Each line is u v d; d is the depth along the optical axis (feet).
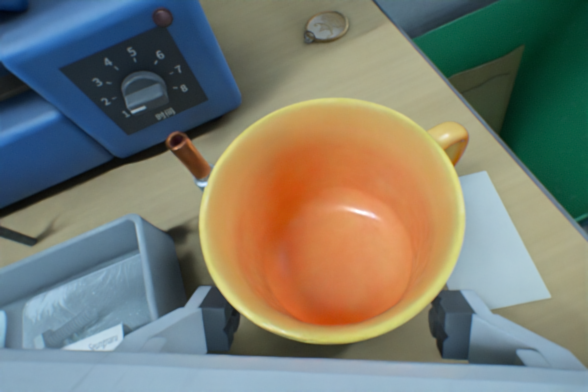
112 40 0.553
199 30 0.596
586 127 2.087
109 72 0.594
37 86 0.570
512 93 2.486
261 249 0.587
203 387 0.236
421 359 0.539
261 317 0.343
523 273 0.566
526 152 2.627
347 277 0.594
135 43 0.569
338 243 0.623
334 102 0.447
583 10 1.842
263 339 0.594
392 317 0.324
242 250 0.484
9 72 0.725
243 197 0.490
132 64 0.598
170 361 0.263
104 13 0.524
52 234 0.771
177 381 0.242
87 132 0.692
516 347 0.309
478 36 1.876
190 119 0.756
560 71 2.098
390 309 0.350
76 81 0.585
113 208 0.773
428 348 0.544
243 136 0.447
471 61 2.034
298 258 0.624
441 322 0.368
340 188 0.637
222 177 0.437
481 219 0.617
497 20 1.829
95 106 0.639
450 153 0.507
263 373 0.246
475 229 0.611
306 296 0.592
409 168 0.452
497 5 1.739
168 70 0.634
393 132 0.435
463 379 0.233
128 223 0.607
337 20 0.906
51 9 0.539
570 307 0.535
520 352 0.289
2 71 0.730
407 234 0.572
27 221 0.800
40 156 0.705
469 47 1.923
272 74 0.869
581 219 1.206
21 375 0.255
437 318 0.394
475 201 0.633
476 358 0.353
